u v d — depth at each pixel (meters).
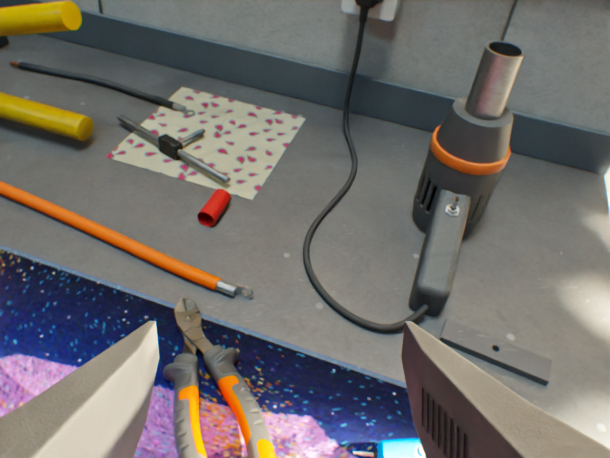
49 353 0.460
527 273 0.580
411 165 0.710
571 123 0.713
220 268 0.548
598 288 0.572
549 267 0.589
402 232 0.611
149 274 0.535
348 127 0.741
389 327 0.498
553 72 0.679
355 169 0.682
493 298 0.549
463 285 0.559
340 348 0.489
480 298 0.548
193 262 0.551
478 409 0.086
